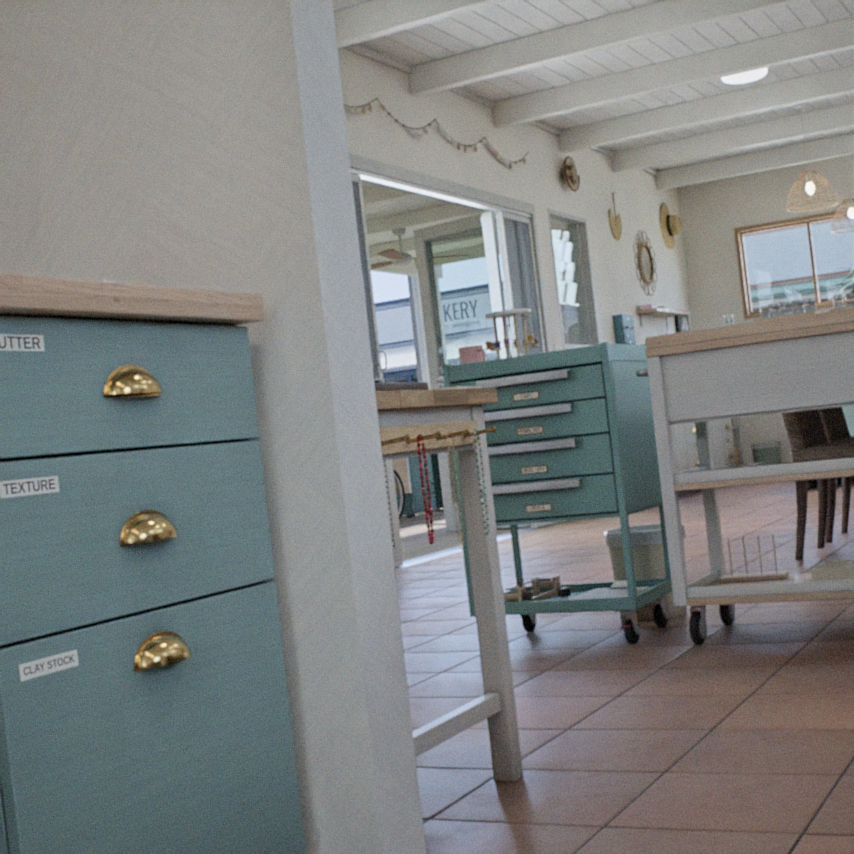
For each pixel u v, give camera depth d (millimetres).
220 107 1914
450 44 7554
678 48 8135
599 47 7347
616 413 3859
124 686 1553
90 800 1483
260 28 1876
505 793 2432
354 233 1944
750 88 9329
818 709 2807
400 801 1891
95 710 1506
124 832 1526
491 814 2306
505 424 4012
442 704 3328
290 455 1880
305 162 1848
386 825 1850
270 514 1901
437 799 2441
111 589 1551
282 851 1794
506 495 4020
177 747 1625
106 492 1562
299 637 1886
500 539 8393
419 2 6521
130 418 1613
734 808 2176
